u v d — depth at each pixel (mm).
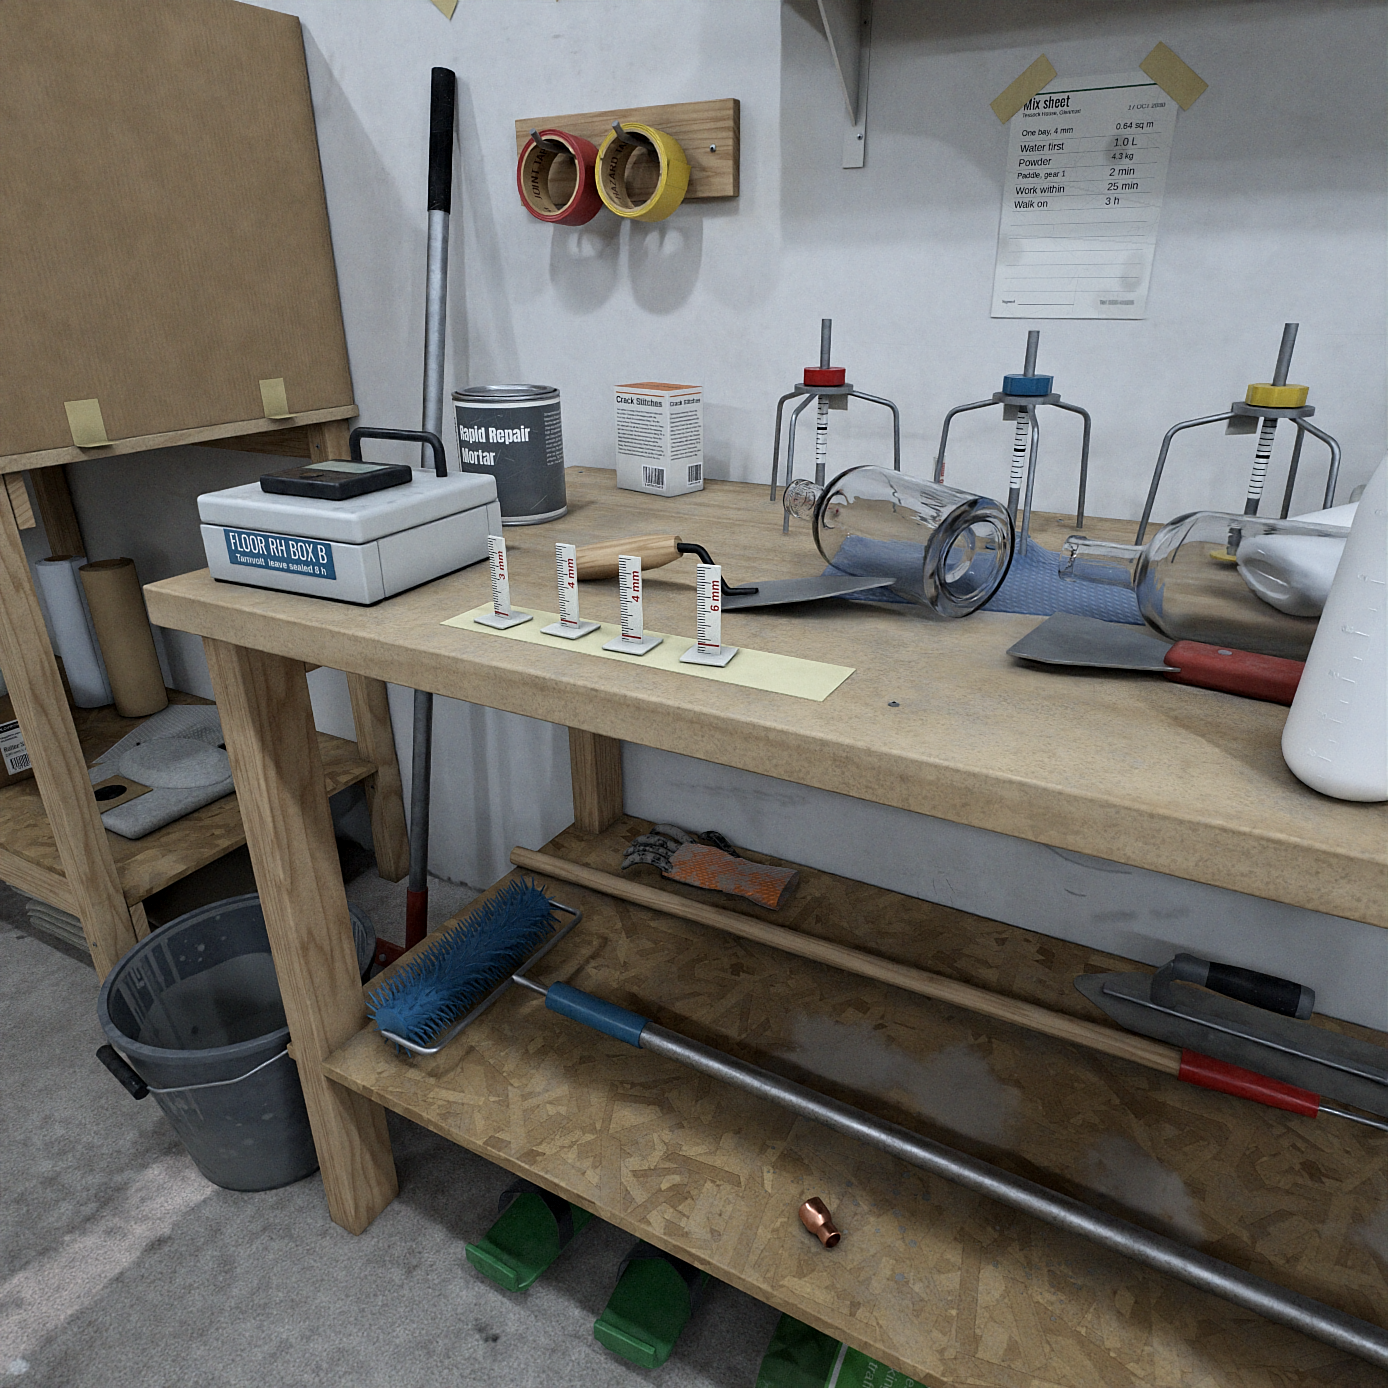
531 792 1627
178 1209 1191
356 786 1860
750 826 1424
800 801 1365
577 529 1007
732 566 875
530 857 1365
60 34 1065
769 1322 1056
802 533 982
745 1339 1039
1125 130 910
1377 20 802
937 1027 1085
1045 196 960
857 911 1283
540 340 1306
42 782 1248
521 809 1654
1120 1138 945
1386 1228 854
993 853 1246
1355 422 904
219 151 1244
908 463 1122
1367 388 891
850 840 1347
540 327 1299
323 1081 1058
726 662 652
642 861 1346
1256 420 846
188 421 1276
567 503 1121
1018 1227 858
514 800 1655
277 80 1295
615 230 1197
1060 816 502
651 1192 894
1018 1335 771
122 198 1153
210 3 1199
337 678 1772
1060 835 506
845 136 1028
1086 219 950
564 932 1177
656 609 765
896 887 1337
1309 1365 748
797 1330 951
